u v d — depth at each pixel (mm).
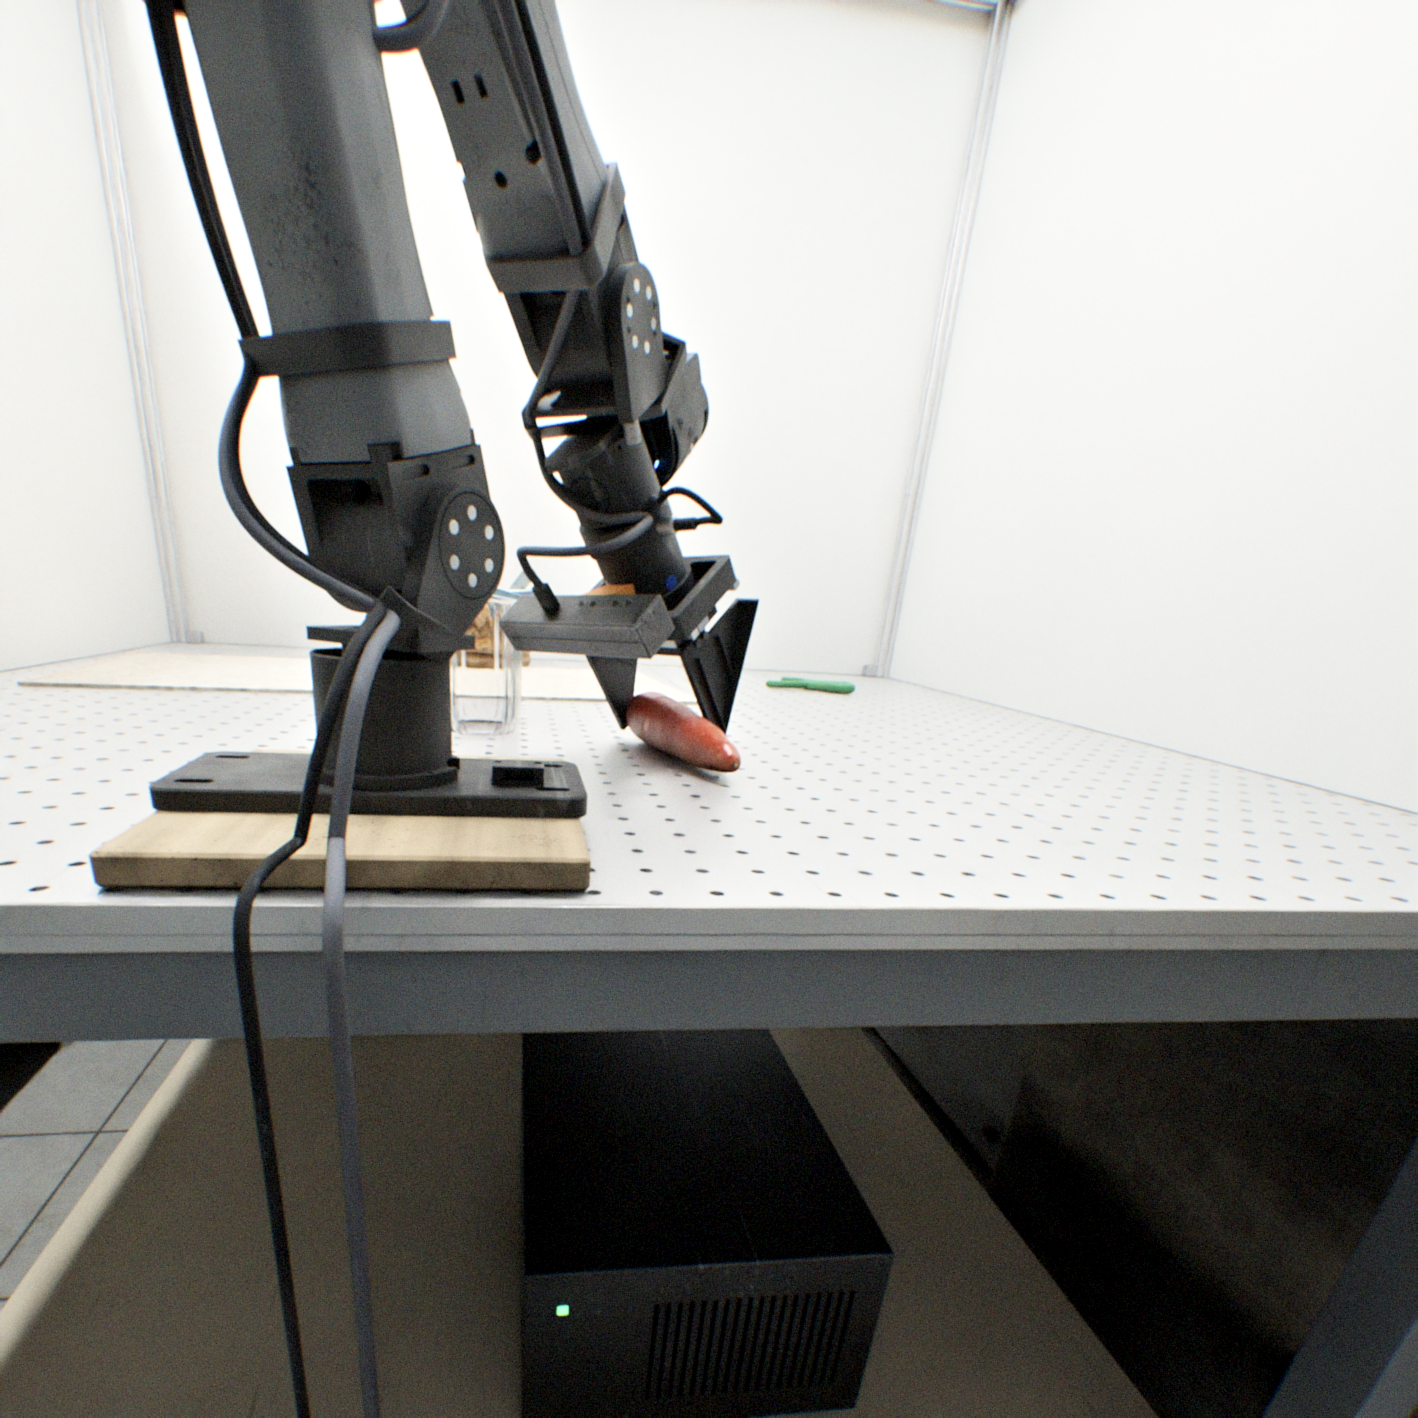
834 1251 625
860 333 1084
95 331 898
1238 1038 734
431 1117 1036
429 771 339
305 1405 303
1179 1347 797
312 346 269
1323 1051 658
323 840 292
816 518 1170
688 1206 662
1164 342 724
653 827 381
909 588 1191
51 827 329
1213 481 671
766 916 293
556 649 491
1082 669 825
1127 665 764
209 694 688
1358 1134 631
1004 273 965
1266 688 622
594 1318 610
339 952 230
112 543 941
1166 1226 813
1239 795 540
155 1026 291
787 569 1192
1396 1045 605
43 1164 1219
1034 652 902
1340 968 354
